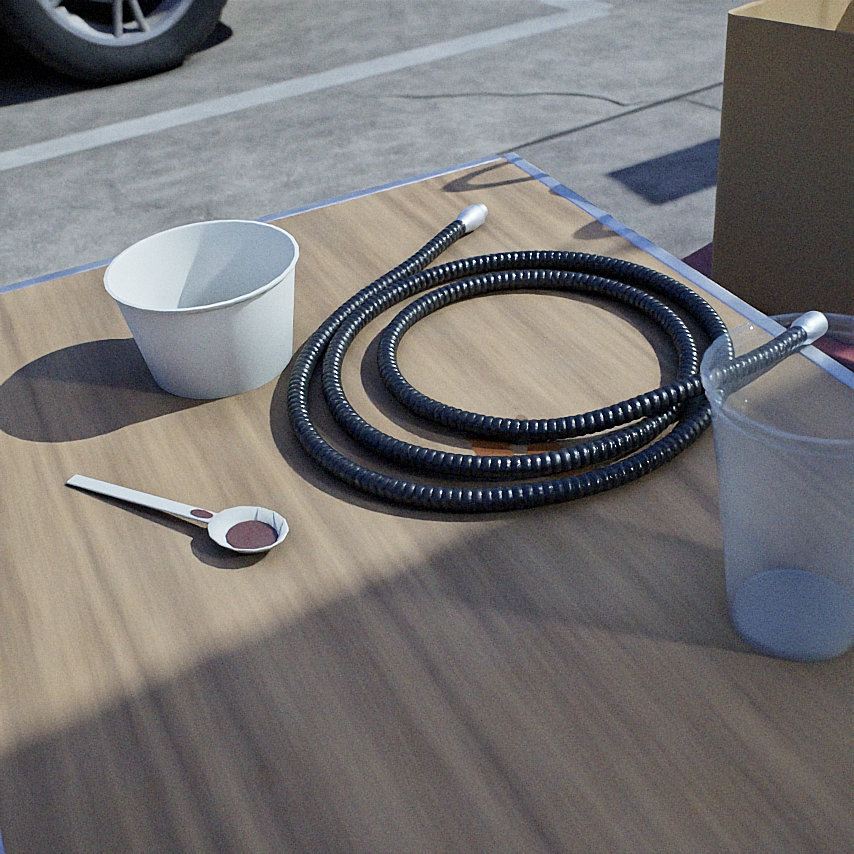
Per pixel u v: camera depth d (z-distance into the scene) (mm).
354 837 449
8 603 578
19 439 698
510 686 505
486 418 648
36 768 491
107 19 3773
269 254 756
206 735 497
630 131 2572
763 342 713
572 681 504
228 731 498
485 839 443
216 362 696
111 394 731
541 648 521
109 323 808
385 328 768
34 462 677
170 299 768
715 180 2312
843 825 434
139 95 3071
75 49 3061
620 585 550
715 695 491
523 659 517
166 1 3181
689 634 520
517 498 593
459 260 812
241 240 763
